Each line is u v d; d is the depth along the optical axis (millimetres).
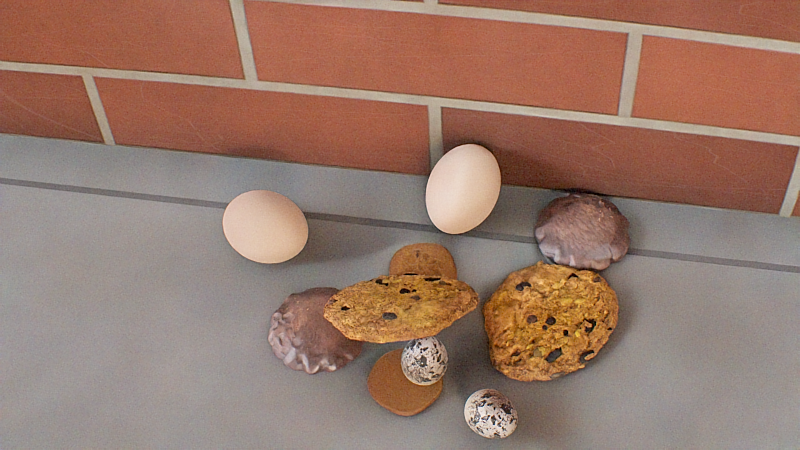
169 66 716
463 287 678
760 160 692
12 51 728
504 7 632
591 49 645
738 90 649
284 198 707
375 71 690
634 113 680
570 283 695
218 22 678
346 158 759
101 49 713
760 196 718
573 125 697
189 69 715
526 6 629
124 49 710
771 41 615
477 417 630
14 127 793
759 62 629
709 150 693
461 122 713
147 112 755
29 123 786
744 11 602
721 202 729
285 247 695
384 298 671
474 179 702
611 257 710
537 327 676
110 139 785
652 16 618
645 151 704
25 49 725
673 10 611
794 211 723
